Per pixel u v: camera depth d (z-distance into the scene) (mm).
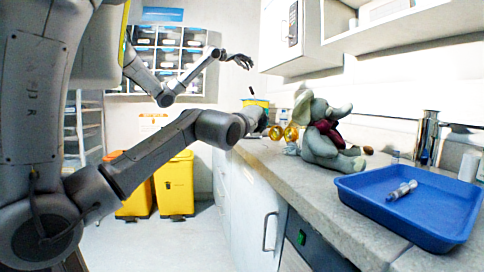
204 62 825
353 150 523
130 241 1132
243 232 751
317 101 488
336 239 218
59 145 150
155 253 1071
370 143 746
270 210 484
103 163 230
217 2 1624
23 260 104
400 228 173
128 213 1376
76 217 160
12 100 97
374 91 691
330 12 715
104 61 233
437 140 371
